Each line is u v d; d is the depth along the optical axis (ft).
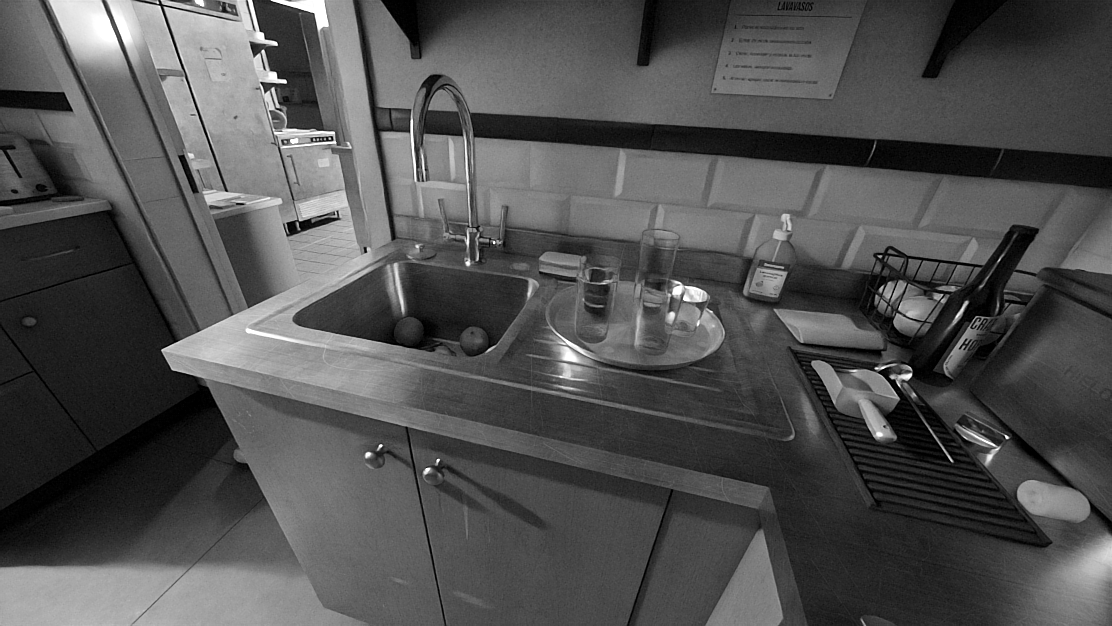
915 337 2.153
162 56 8.453
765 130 2.398
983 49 1.989
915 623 0.931
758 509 1.317
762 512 1.281
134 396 4.641
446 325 3.052
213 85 9.533
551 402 1.580
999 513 1.184
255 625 3.304
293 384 1.633
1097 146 2.053
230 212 5.672
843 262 2.656
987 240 2.388
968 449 1.421
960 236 2.415
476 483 1.799
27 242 3.601
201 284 4.707
